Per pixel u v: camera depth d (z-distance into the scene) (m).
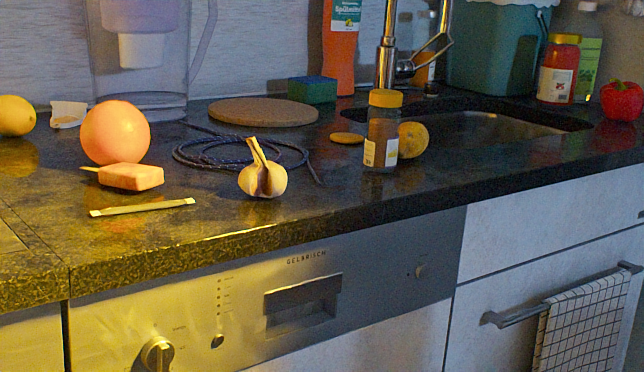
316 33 1.449
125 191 0.819
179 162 0.940
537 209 1.087
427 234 0.937
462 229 0.980
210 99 1.332
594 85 1.555
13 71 1.114
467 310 1.052
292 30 1.411
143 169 0.820
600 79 1.542
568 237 1.169
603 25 1.518
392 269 0.914
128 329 0.697
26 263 0.625
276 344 0.827
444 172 0.972
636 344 1.551
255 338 0.804
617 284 1.231
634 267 1.279
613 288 1.226
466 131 1.556
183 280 0.720
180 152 0.973
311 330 0.856
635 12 1.397
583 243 1.214
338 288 0.860
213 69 1.329
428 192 0.889
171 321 0.726
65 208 0.756
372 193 0.867
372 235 0.872
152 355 0.709
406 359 0.996
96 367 0.688
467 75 1.577
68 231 0.698
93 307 0.667
